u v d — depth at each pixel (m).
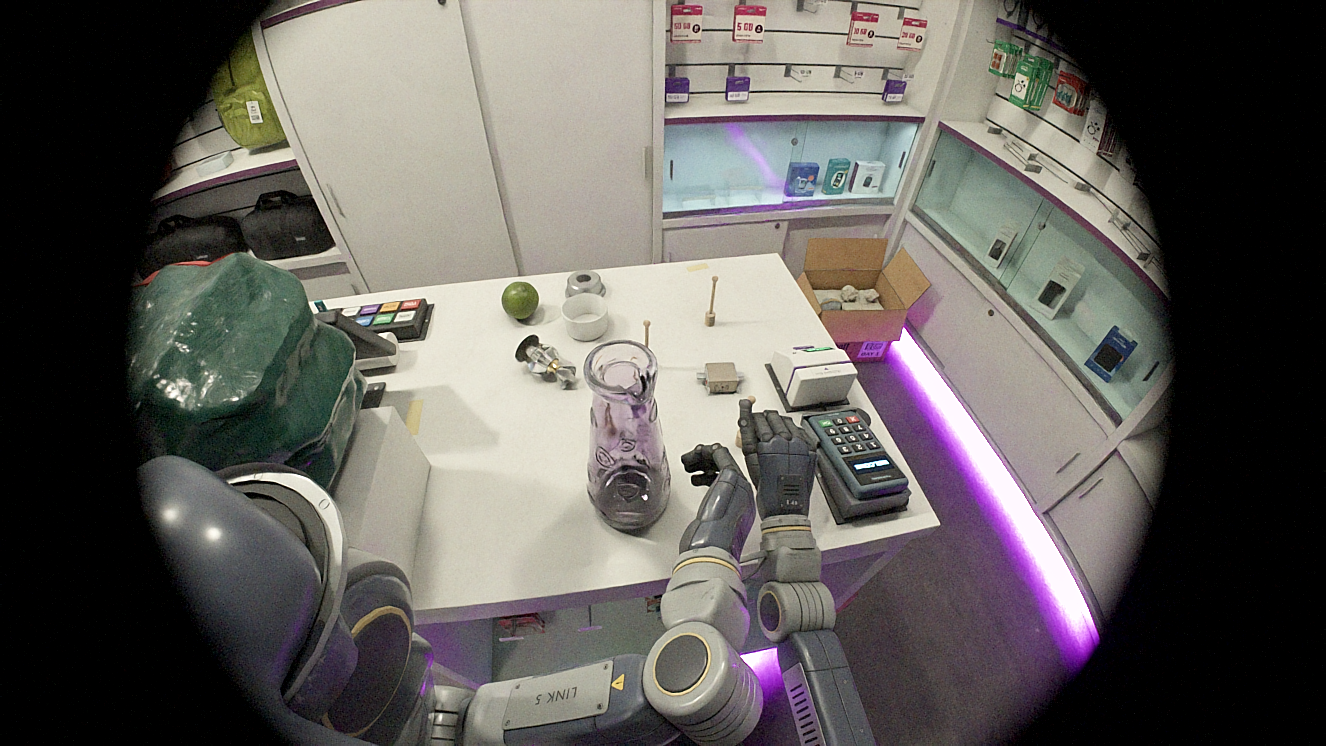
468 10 1.204
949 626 1.230
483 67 1.325
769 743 1.055
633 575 0.560
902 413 1.783
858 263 1.946
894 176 1.860
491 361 0.818
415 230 1.653
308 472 0.399
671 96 1.563
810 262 1.939
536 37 1.291
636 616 1.169
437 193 1.569
